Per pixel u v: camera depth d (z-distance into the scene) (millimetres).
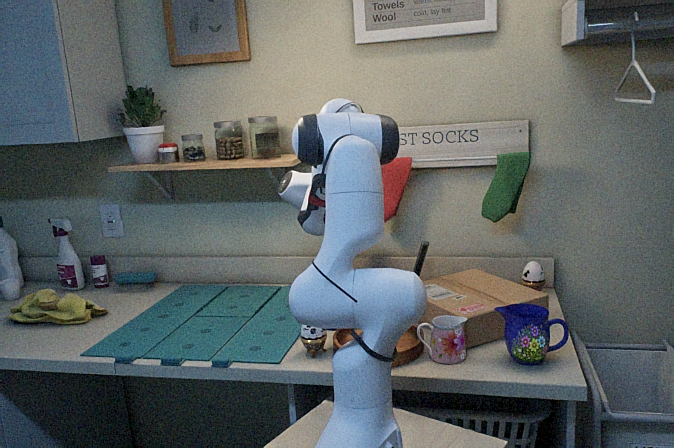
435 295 1614
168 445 2353
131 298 2021
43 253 2285
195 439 2317
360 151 1075
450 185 1875
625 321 1847
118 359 1523
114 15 1989
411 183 1901
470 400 1849
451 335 1389
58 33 1729
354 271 1086
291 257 2036
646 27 1408
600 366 1787
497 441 1207
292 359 1474
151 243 2168
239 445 2277
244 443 2270
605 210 1788
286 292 1954
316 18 1855
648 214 1764
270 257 2054
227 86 1970
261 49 1916
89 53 1861
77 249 2246
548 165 1796
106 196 2167
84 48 1838
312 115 1168
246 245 2084
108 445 2225
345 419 1104
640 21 1404
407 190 1909
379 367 1082
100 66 1913
